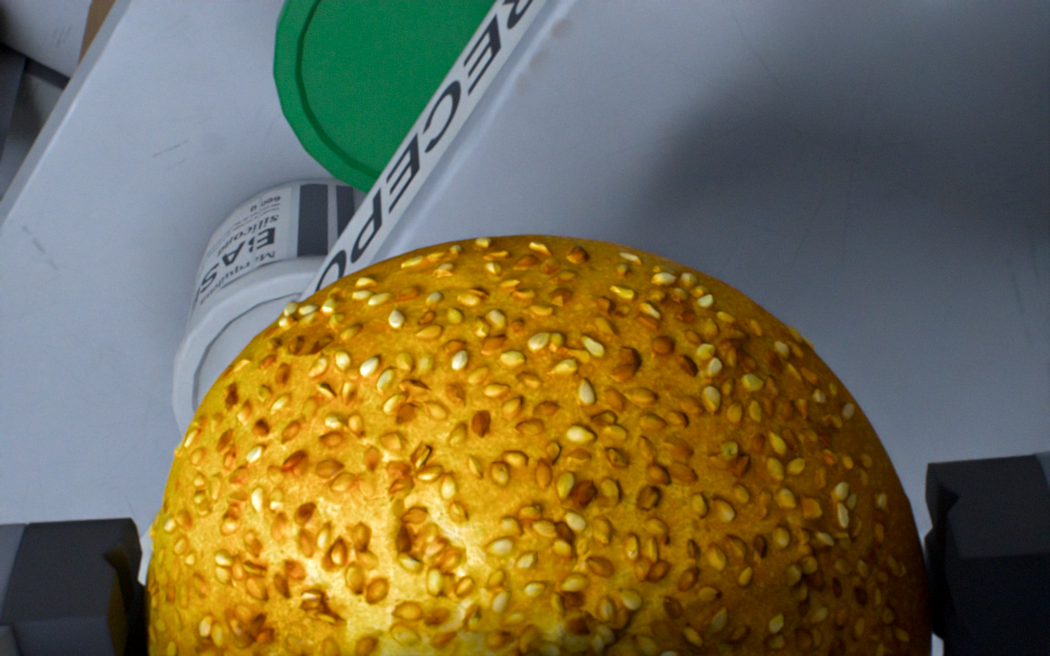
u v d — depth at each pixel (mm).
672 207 388
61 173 807
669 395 194
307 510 191
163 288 835
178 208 818
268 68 790
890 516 206
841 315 402
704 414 194
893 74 377
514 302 196
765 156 384
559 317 195
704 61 373
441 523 189
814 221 391
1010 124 383
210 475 199
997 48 375
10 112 1170
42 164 804
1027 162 388
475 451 190
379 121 721
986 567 198
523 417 190
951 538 202
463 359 192
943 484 207
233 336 762
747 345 200
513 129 377
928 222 393
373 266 206
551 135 379
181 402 773
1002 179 389
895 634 205
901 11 370
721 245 393
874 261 397
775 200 388
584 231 389
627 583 190
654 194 386
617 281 200
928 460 421
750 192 387
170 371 856
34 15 1207
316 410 194
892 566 204
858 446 204
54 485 881
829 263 396
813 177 386
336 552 190
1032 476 207
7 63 1206
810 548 196
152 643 208
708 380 196
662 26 369
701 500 191
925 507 427
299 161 810
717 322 200
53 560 207
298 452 193
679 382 195
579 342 194
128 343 848
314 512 191
